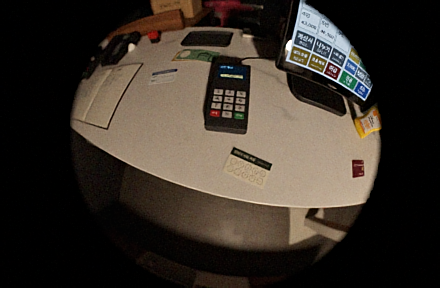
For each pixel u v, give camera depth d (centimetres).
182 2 39.4
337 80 21.8
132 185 105.0
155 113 28.0
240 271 76.1
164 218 95.8
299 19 15.3
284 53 22.3
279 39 39.3
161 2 36.8
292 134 26.1
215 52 35.2
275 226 93.5
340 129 26.6
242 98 24.5
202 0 206.9
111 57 36.4
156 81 31.6
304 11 13.3
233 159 24.3
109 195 83.9
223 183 22.9
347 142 25.3
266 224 94.7
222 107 24.2
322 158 24.1
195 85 30.6
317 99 27.1
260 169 23.6
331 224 59.1
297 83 28.6
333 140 25.6
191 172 23.5
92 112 27.9
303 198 21.4
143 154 24.6
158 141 25.6
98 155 72.1
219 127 23.5
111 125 27.2
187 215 98.0
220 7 105.0
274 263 77.7
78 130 26.9
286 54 22.3
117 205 94.2
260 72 32.3
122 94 30.5
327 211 93.7
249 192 22.3
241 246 87.6
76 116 28.0
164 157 24.5
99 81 33.2
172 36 41.4
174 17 36.0
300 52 20.8
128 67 34.2
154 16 34.0
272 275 70.1
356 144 25.1
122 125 27.1
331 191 21.4
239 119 23.7
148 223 92.6
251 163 24.0
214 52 35.2
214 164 24.1
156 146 25.3
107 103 28.9
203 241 89.4
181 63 34.0
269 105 28.6
